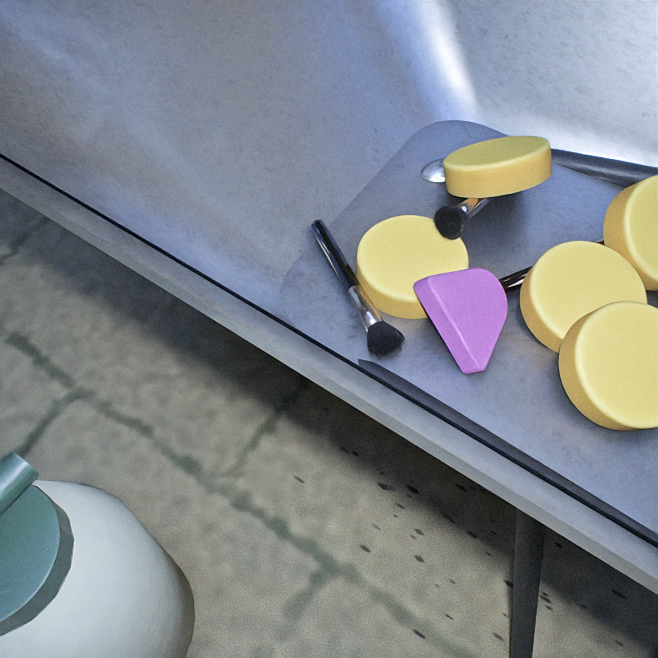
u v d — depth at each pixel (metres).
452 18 0.689
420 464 0.839
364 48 0.685
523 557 0.511
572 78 0.652
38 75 0.500
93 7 0.531
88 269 1.027
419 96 0.708
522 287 0.558
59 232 1.071
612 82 0.635
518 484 0.235
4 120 0.466
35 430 0.873
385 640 0.724
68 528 0.483
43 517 0.464
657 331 0.494
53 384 0.912
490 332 0.529
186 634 0.691
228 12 0.599
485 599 0.747
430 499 0.813
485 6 0.668
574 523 0.227
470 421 0.493
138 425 0.875
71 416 0.884
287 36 0.633
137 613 0.528
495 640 0.723
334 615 0.740
